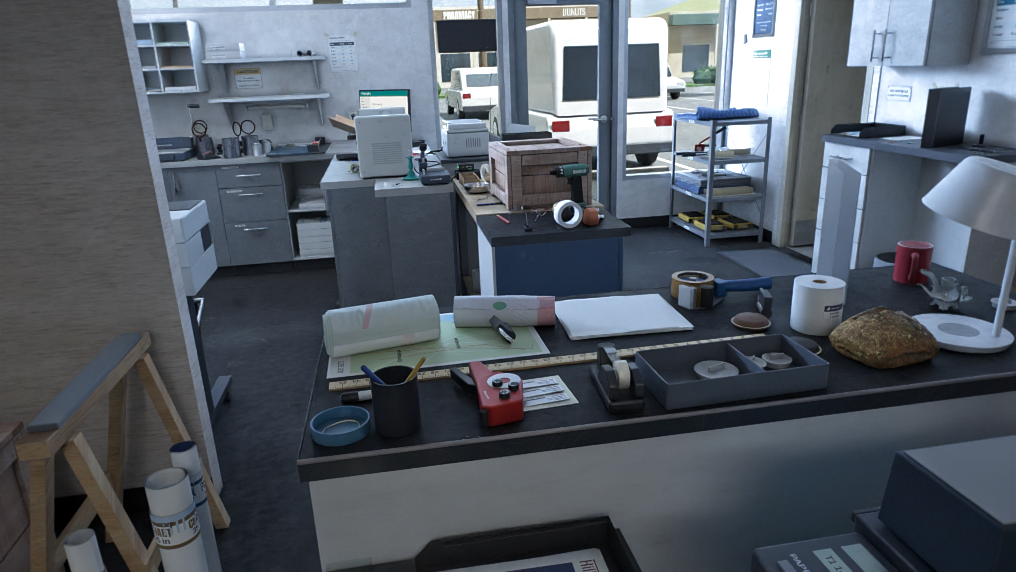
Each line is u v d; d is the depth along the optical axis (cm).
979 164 128.3
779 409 119.2
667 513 123.4
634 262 525.7
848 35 506.1
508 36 562.5
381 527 113.9
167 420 220.6
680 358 131.9
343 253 388.0
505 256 268.1
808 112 516.8
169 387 234.6
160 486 100.9
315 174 567.6
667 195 628.9
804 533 130.5
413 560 114.6
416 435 112.6
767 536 129.1
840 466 127.1
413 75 558.8
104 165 210.0
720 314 160.2
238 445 287.8
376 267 393.8
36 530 171.8
